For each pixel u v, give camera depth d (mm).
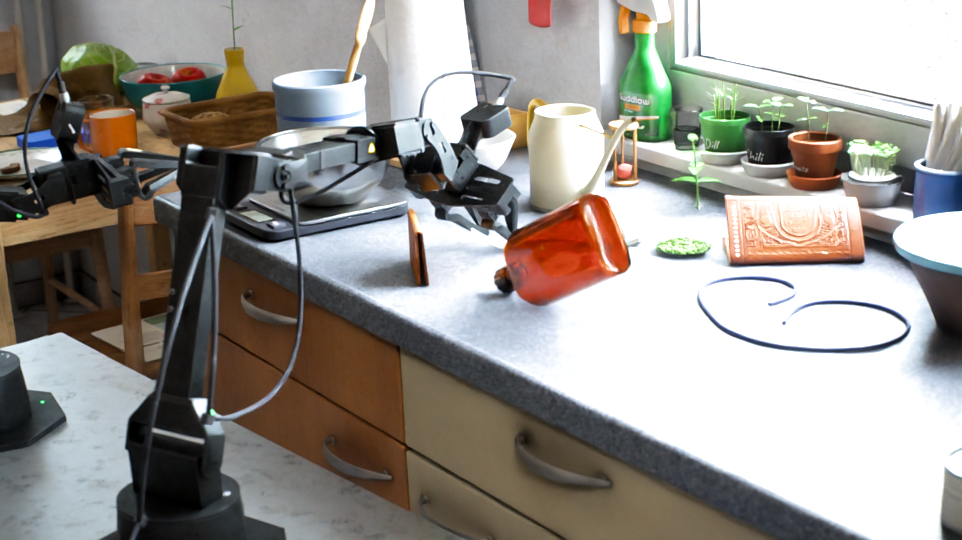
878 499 1365
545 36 2530
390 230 2156
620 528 1610
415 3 2376
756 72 2263
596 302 1862
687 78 2358
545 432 1682
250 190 1612
